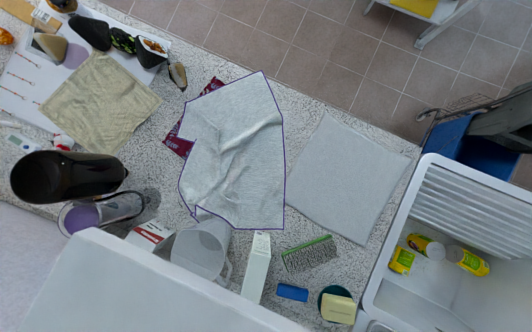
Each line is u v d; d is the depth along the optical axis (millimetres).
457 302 837
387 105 1498
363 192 566
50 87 589
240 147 576
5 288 334
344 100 1501
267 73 1515
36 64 592
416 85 1506
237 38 1531
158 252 535
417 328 551
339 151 573
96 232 185
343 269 558
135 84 587
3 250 393
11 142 564
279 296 554
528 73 1508
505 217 625
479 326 752
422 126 1488
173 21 1540
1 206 495
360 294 554
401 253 798
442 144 1169
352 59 1520
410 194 569
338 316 497
